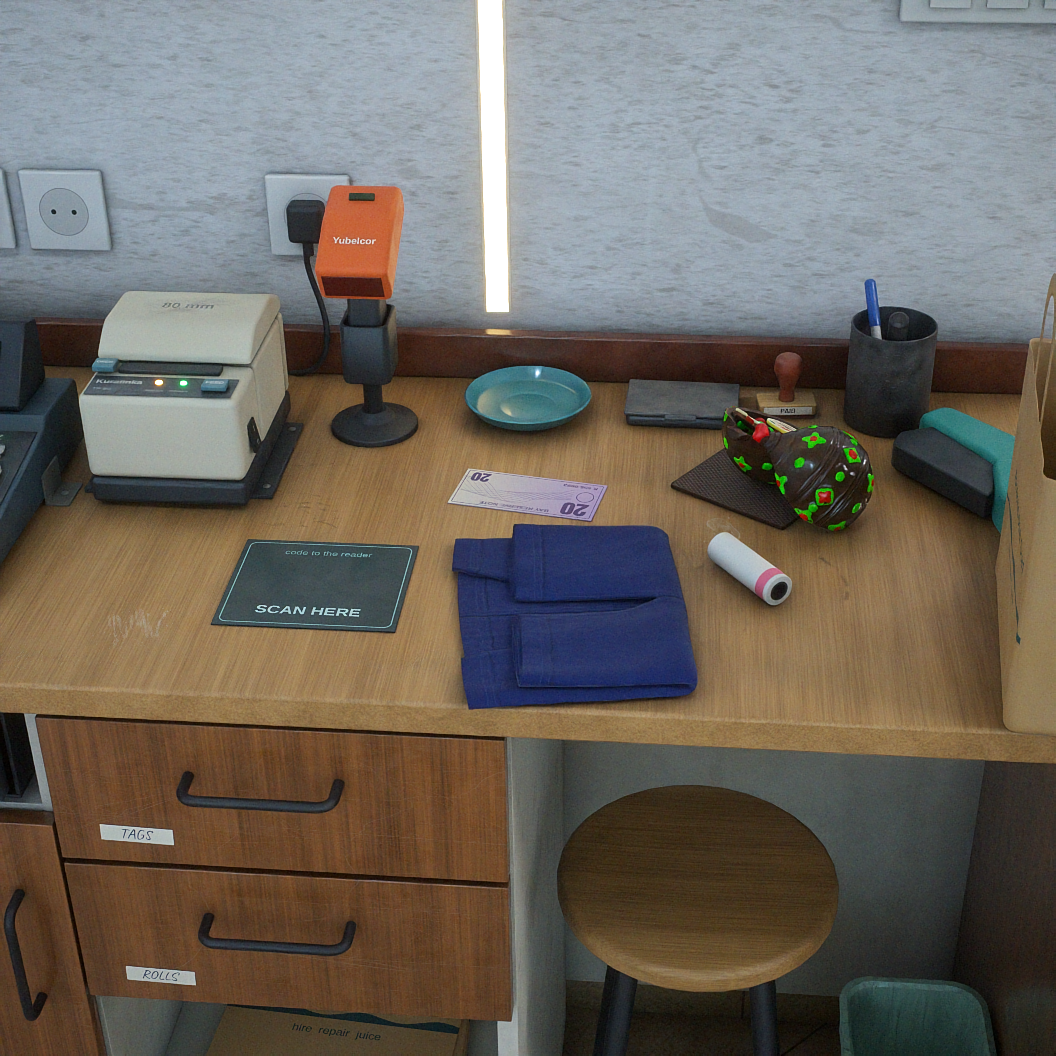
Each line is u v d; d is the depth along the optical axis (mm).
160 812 1393
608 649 1334
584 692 1299
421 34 1629
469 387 1710
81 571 1471
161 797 1384
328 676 1337
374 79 1656
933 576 1443
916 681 1319
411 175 1702
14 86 1695
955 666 1335
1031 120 1614
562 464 1616
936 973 2130
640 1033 2224
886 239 1688
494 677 1317
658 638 1334
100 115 1702
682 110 1642
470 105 1660
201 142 1706
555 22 1611
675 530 1512
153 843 1411
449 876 1398
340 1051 1716
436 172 1698
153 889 1438
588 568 1433
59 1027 1536
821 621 1390
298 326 1768
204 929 1429
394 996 1475
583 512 1539
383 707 1311
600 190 1691
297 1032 1738
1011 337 1728
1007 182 1647
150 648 1373
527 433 1669
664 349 1732
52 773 1383
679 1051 2198
